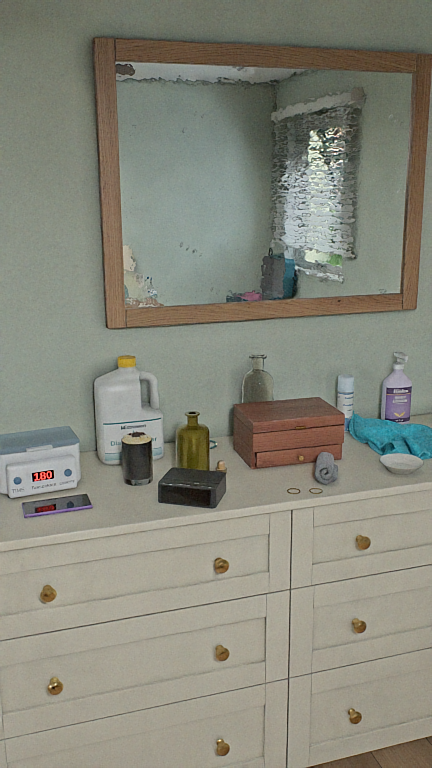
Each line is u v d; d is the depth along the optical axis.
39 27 1.702
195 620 1.672
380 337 2.173
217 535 1.635
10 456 1.672
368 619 1.831
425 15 1.972
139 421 1.871
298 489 1.716
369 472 1.820
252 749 1.822
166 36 1.790
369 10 1.923
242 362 2.061
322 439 1.864
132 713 1.683
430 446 1.954
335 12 1.898
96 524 1.552
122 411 1.852
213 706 1.746
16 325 1.852
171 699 1.705
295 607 1.746
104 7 1.733
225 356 2.042
